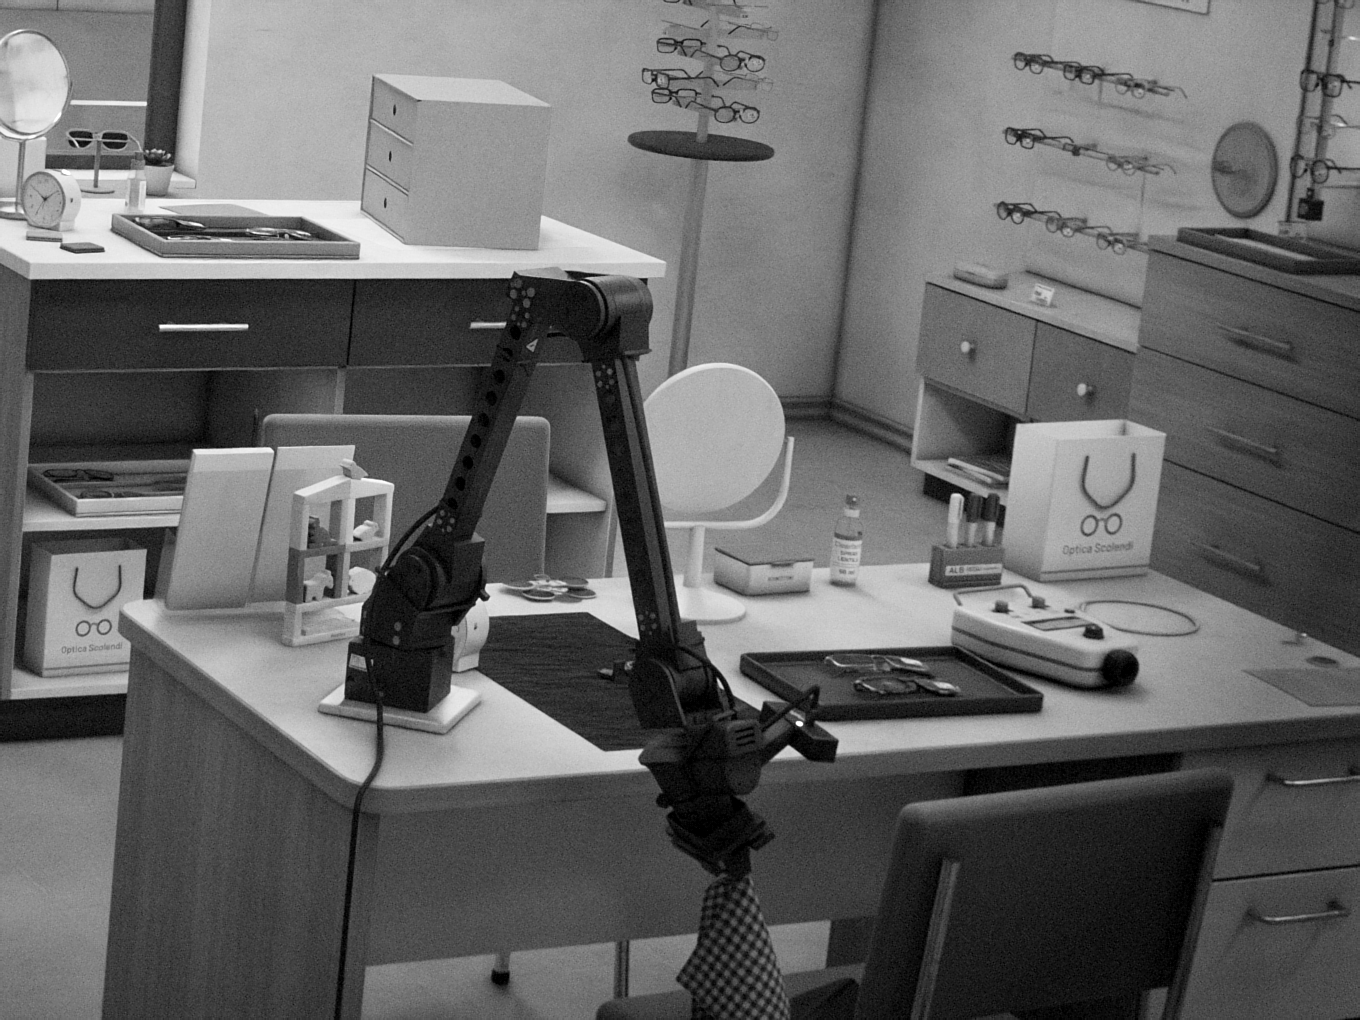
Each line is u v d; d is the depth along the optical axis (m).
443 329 6.057
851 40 8.934
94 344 5.774
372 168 6.399
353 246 5.952
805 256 8.997
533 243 6.202
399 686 3.801
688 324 8.436
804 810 4.320
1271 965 4.177
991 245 8.503
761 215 8.914
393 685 3.803
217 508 4.089
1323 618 6.820
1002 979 3.433
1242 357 7.042
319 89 8.302
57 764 5.814
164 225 6.004
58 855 5.383
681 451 4.311
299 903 3.729
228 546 4.118
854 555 4.518
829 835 4.344
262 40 8.214
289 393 6.177
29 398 5.763
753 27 8.798
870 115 8.970
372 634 3.818
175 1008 4.028
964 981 3.407
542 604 4.319
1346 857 4.197
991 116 8.507
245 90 8.219
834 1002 3.701
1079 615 4.268
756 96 8.841
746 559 4.440
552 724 3.832
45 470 6.105
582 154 8.650
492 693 3.928
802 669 4.106
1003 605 4.247
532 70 8.545
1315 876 4.181
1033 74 8.358
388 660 3.801
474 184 6.156
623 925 4.233
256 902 3.828
